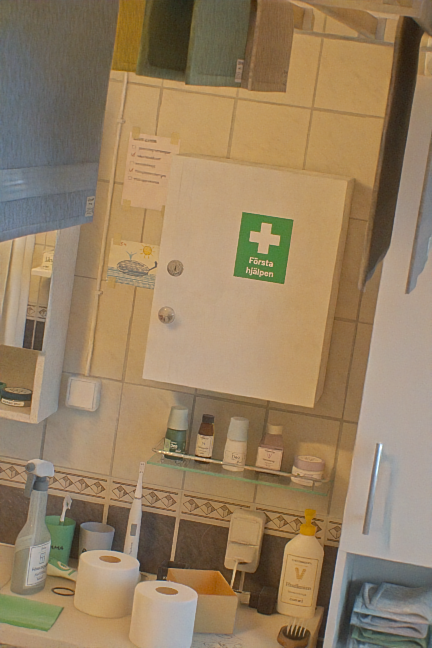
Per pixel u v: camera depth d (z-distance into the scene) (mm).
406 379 2826
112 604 3023
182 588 2953
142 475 3233
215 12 1577
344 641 3084
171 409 3199
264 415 3241
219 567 3299
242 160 3183
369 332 3181
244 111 3170
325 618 3272
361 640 3022
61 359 3281
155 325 3093
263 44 1902
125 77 3195
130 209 3237
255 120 3168
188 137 3196
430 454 2836
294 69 3141
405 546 2865
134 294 3259
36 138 1792
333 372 3204
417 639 3004
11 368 3312
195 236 3056
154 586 2942
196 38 1506
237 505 3275
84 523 3292
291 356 3052
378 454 2808
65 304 3240
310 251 3020
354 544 2882
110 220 3247
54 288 3136
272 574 3280
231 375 3078
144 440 3294
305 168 3162
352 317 3183
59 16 1799
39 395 3163
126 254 3248
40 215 1861
